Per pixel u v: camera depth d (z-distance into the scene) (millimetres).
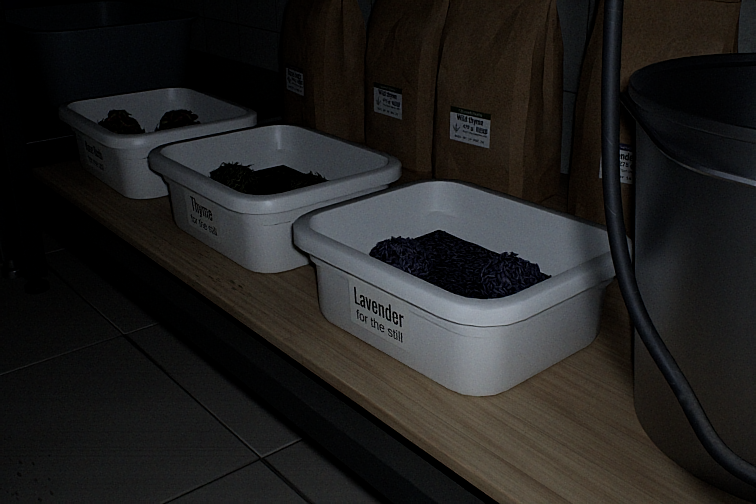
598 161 857
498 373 602
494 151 960
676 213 478
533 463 540
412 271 697
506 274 663
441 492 535
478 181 990
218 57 1813
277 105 1449
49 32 1301
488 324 562
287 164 1015
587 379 633
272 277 808
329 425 610
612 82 295
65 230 998
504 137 946
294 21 1227
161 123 1102
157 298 817
